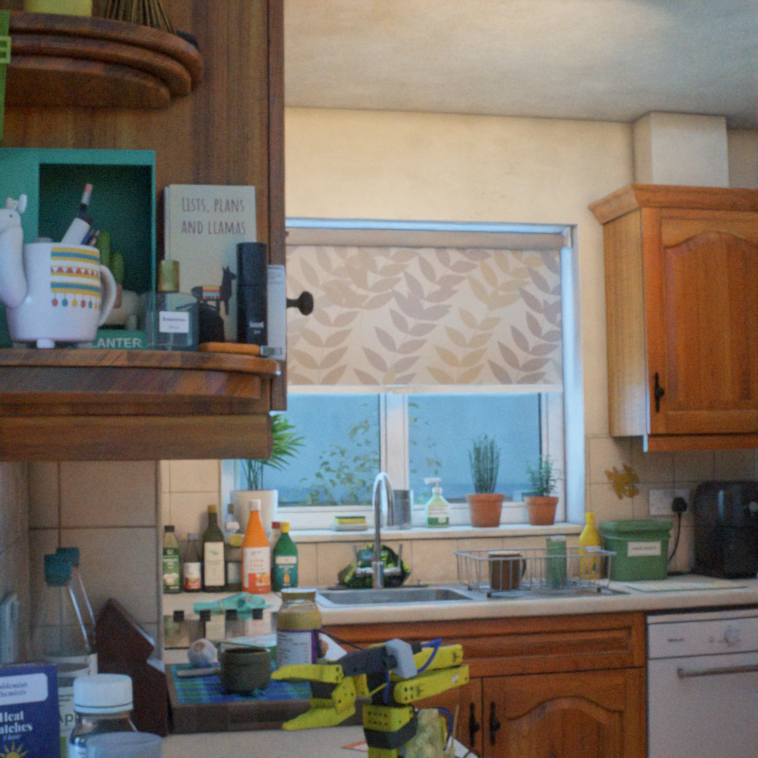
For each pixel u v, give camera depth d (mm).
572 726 3524
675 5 3141
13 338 1196
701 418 3941
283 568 3865
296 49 3487
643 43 3448
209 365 1257
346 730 1893
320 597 3689
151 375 1229
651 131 4151
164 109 1445
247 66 1466
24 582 1816
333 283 4177
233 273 1410
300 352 4145
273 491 4037
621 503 4214
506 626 3501
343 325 4177
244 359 1293
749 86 3855
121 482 1992
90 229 1392
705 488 4082
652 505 4223
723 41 3422
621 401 4118
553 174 4243
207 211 1425
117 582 1981
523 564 3716
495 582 3645
